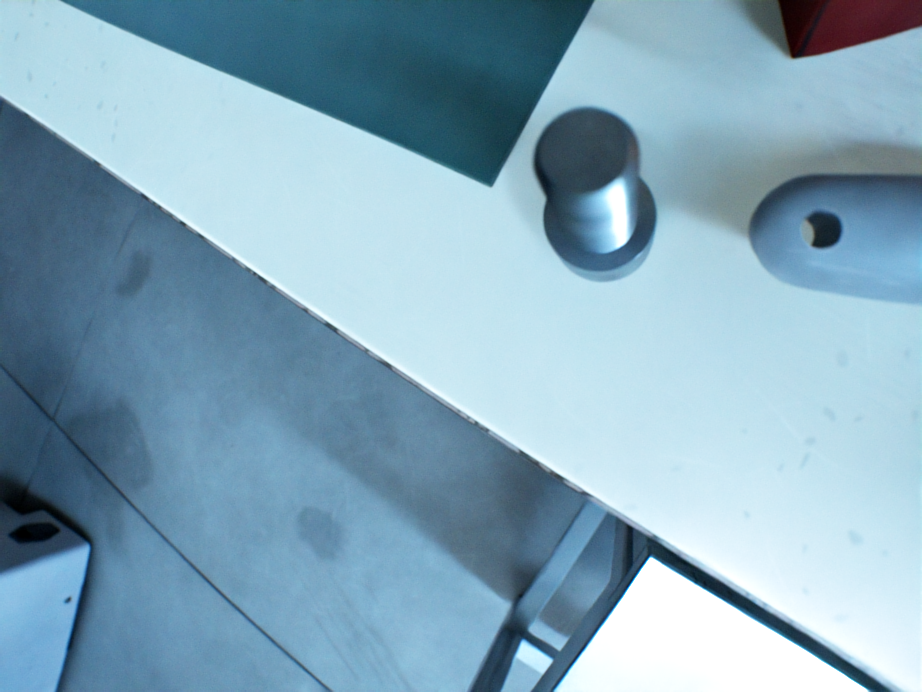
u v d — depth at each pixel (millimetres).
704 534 143
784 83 141
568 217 105
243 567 1140
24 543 1174
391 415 1043
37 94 236
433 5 169
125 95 217
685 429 146
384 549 1039
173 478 1208
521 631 815
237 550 1146
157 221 1251
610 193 92
